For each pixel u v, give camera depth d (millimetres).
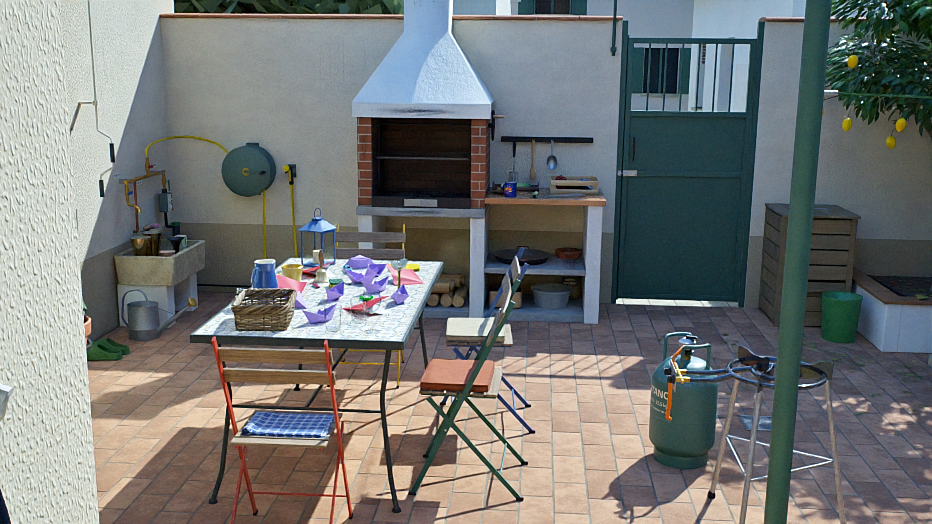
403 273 4663
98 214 6159
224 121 7195
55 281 1799
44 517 1781
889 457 4449
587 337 6344
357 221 7270
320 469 4259
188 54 7113
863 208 6939
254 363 5734
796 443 4603
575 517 3833
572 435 4674
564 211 7124
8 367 1646
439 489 4072
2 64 1603
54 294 1796
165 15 7042
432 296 6836
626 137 6976
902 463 4384
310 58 7045
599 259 6569
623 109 6934
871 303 6287
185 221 7383
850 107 6801
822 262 6532
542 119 6997
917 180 6867
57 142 1793
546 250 7196
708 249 7112
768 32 6742
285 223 7320
